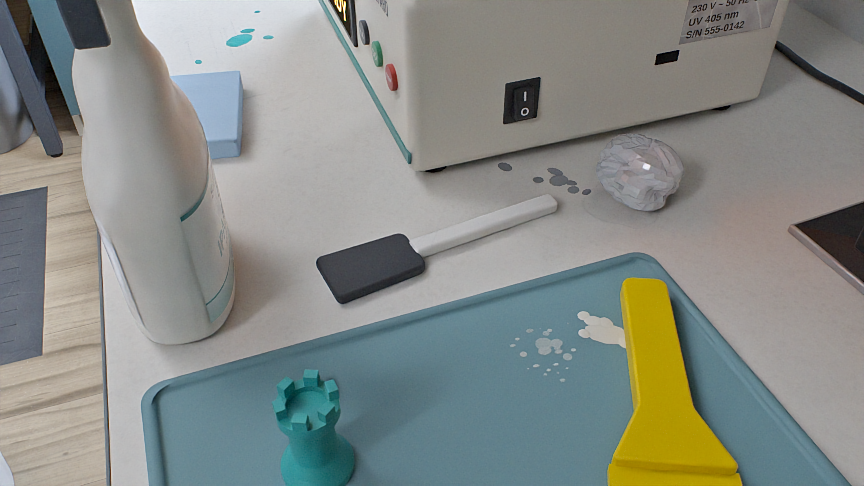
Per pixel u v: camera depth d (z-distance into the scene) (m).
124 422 0.376
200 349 0.410
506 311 0.423
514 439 0.362
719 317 0.424
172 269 0.372
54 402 1.462
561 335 0.410
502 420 0.370
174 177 0.352
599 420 0.370
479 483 0.345
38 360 1.538
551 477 0.348
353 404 0.378
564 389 0.383
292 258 0.461
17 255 1.758
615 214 0.489
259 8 0.711
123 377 0.396
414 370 0.393
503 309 0.424
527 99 0.489
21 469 1.358
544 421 0.370
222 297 0.408
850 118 0.568
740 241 0.470
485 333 0.411
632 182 0.468
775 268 0.452
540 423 0.369
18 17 2.232
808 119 0.568
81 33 0.298
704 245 0.467
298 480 0.339
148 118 0.345
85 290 1.681
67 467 1.359
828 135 0.552
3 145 2.046
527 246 0.468
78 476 1.346
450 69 0.462
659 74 0.520
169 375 0.397
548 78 0.491
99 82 0.339
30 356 1.544
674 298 0.428
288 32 0.676
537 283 0.435
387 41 0.483
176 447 0.361
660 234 0.475
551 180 0.515
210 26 0.684
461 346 0.404
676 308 0.424
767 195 0.502
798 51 0.642
